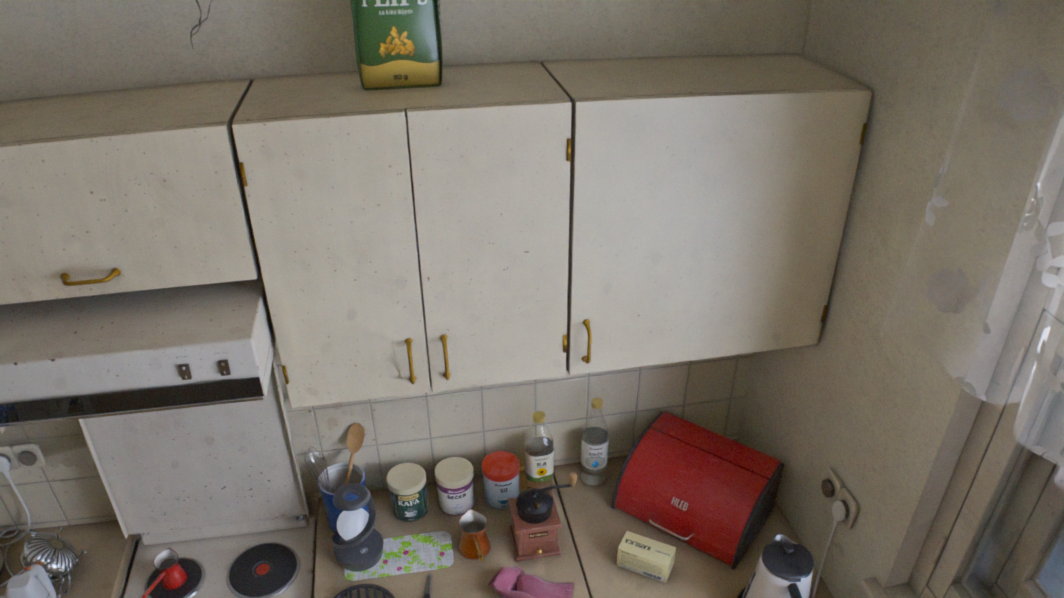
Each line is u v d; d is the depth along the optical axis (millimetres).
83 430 1740
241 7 1441
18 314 1378
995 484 1336
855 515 1700
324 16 1485
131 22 1408
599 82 1469
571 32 1606
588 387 2117
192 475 1882
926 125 1347
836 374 1750
